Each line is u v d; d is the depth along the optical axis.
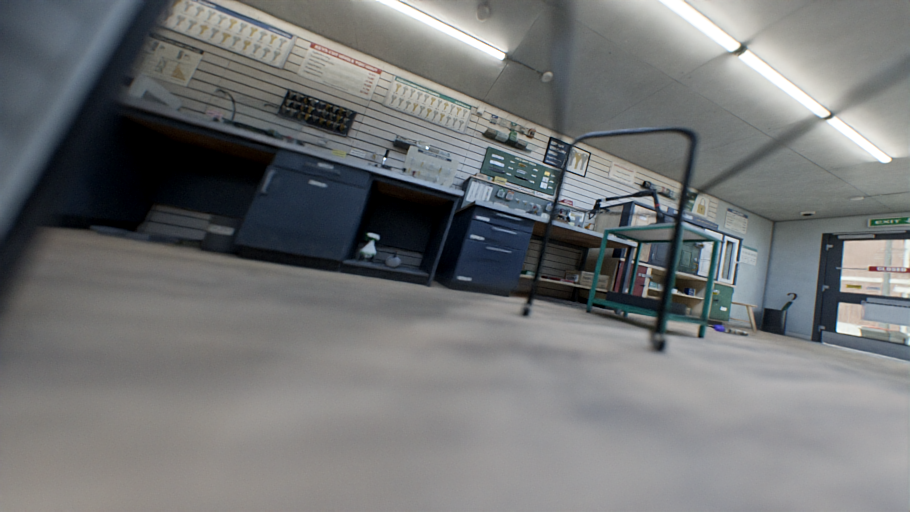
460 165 2.182
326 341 0.418
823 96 1.616
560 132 0.617
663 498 0.216
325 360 0.352
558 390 0.392
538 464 0.229
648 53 1.542
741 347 1.312
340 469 0.187
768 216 3.647
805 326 3.205
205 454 0.180
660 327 0.843
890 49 1.289
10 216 0.251
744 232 3.526
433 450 0.223
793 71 1.491
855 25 1.215
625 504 0.202
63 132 0.269
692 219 2.566
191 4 1.615
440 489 0.186
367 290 0.977
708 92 1.742
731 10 1.246
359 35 1.797
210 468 0.170
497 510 0.178
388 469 0.195
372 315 0.107
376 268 1.453
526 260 2.364
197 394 0.239
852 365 1.409
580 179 2.611
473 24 1.561
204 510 0.145
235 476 0.168
